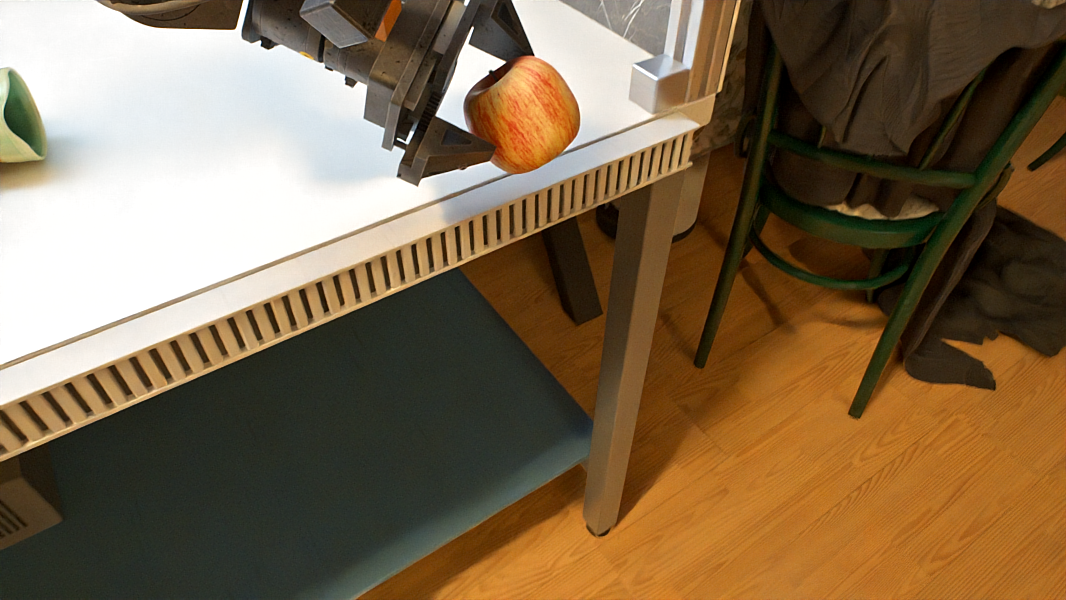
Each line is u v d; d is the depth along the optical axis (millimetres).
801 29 944
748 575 1247
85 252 500
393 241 516
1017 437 1458
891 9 880
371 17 324
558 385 1249
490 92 445
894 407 1510
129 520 1061
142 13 370
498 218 561
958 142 1098
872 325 1680
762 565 1260
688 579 1241
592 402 1513
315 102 650
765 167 1262
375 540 1041
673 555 1272
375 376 1260
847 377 1567
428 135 440
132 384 454
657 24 699
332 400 1222
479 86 471
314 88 669
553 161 591
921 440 1451
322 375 1261
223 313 463
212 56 713
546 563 1260
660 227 773
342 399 1224
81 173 568
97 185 556
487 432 1178
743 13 1253
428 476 1118
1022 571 1256
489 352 1302
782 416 1491
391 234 521
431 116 466
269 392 1233
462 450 1152
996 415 1497
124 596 980
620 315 880
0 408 410
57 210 534
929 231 1228
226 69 694
